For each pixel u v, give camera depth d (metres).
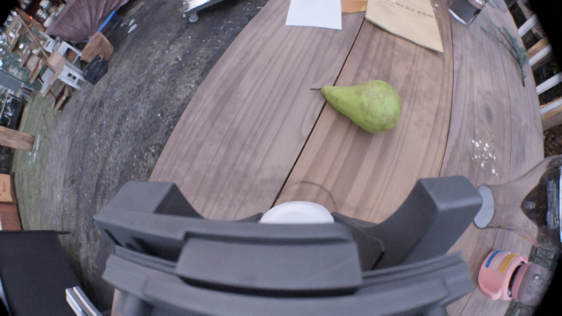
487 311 0.125
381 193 0.203
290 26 0.260
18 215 1.660
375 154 0.211
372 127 0.180
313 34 0.252
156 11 1.504
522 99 0.168
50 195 1.356
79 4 0.959
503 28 0.194
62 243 1.200
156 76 1.258
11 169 2.159
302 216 0.082
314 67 0.241
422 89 0.214
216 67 0.264
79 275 1.098
